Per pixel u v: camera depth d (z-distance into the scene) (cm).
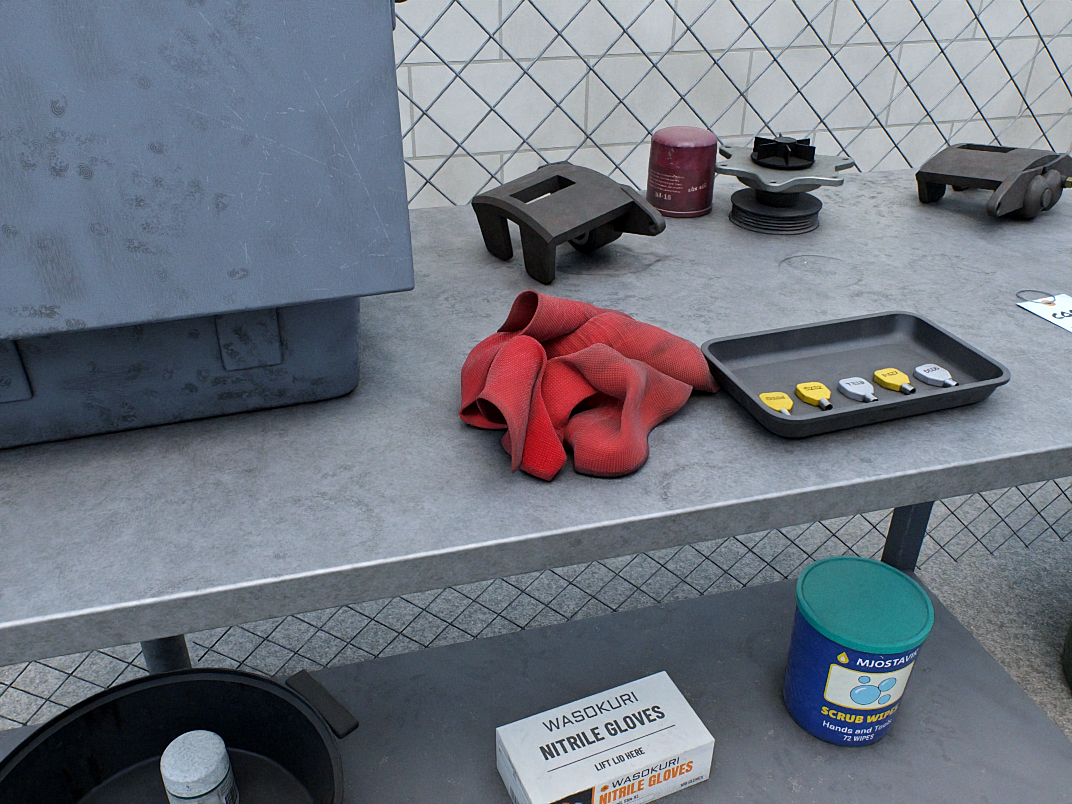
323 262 56.1
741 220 100.9
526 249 86.7
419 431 64.9
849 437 64.7
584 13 203.1
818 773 118.1
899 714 126.3
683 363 67.2
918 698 128.7
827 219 103.2
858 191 111.8
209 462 61.4
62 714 111.0
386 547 54.1
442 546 54.2
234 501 57.8
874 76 229.4
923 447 63.7
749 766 118.9
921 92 235.2
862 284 87.7
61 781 111.1
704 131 102.3
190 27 49.4
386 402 68.3
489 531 55.5
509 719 125.0
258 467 61.0
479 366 63.7
